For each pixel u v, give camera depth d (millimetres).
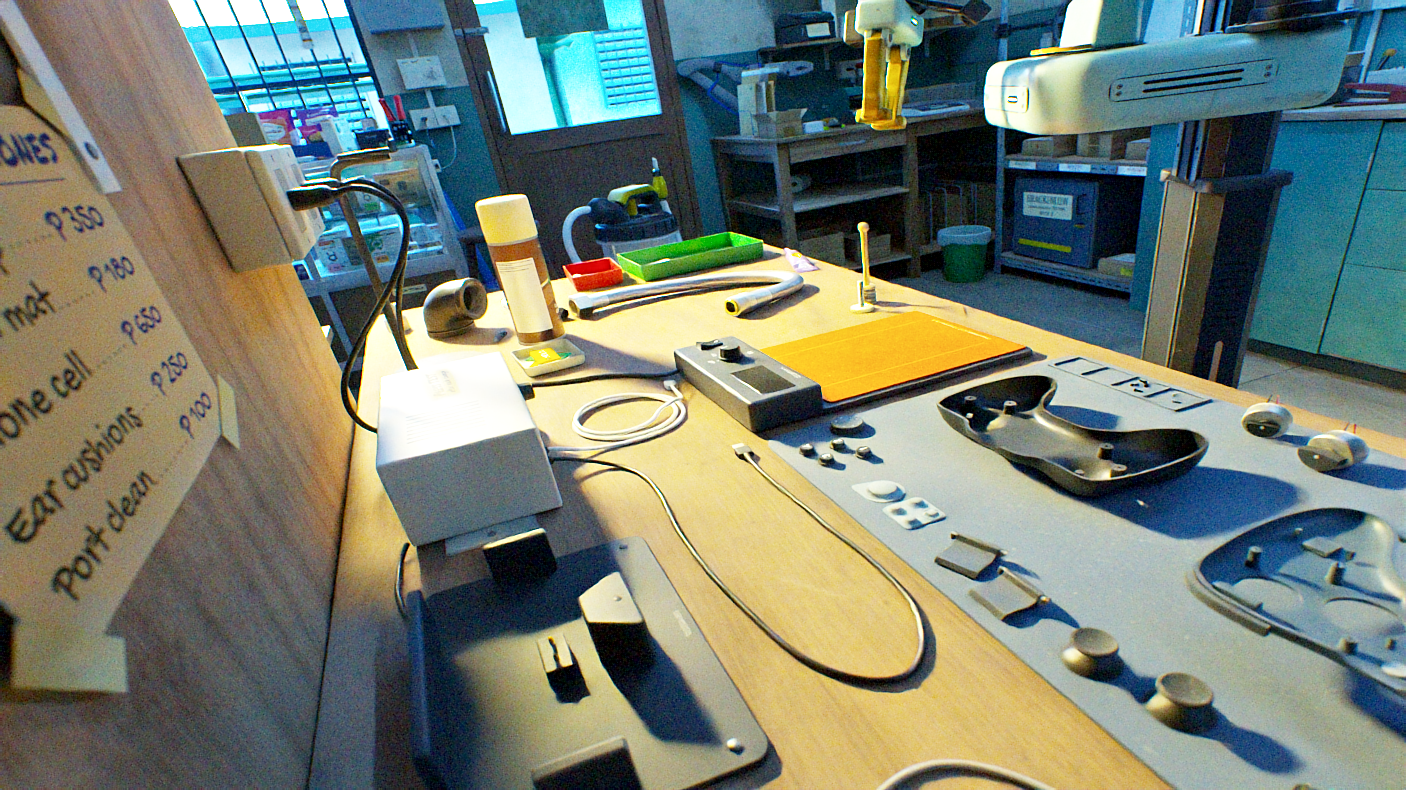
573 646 368
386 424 506
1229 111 660
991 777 277
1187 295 865
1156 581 361
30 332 229
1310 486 417
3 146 255
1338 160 1752
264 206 475
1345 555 329
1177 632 329
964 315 775
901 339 706
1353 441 420
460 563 458
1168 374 582
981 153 3677
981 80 3515
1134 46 699
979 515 432
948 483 469
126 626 231
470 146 3081
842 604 379
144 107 426
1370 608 328
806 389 573
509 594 415
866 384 617
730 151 3286
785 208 2974
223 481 346
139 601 242
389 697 356
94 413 248
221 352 406
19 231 244
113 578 225
